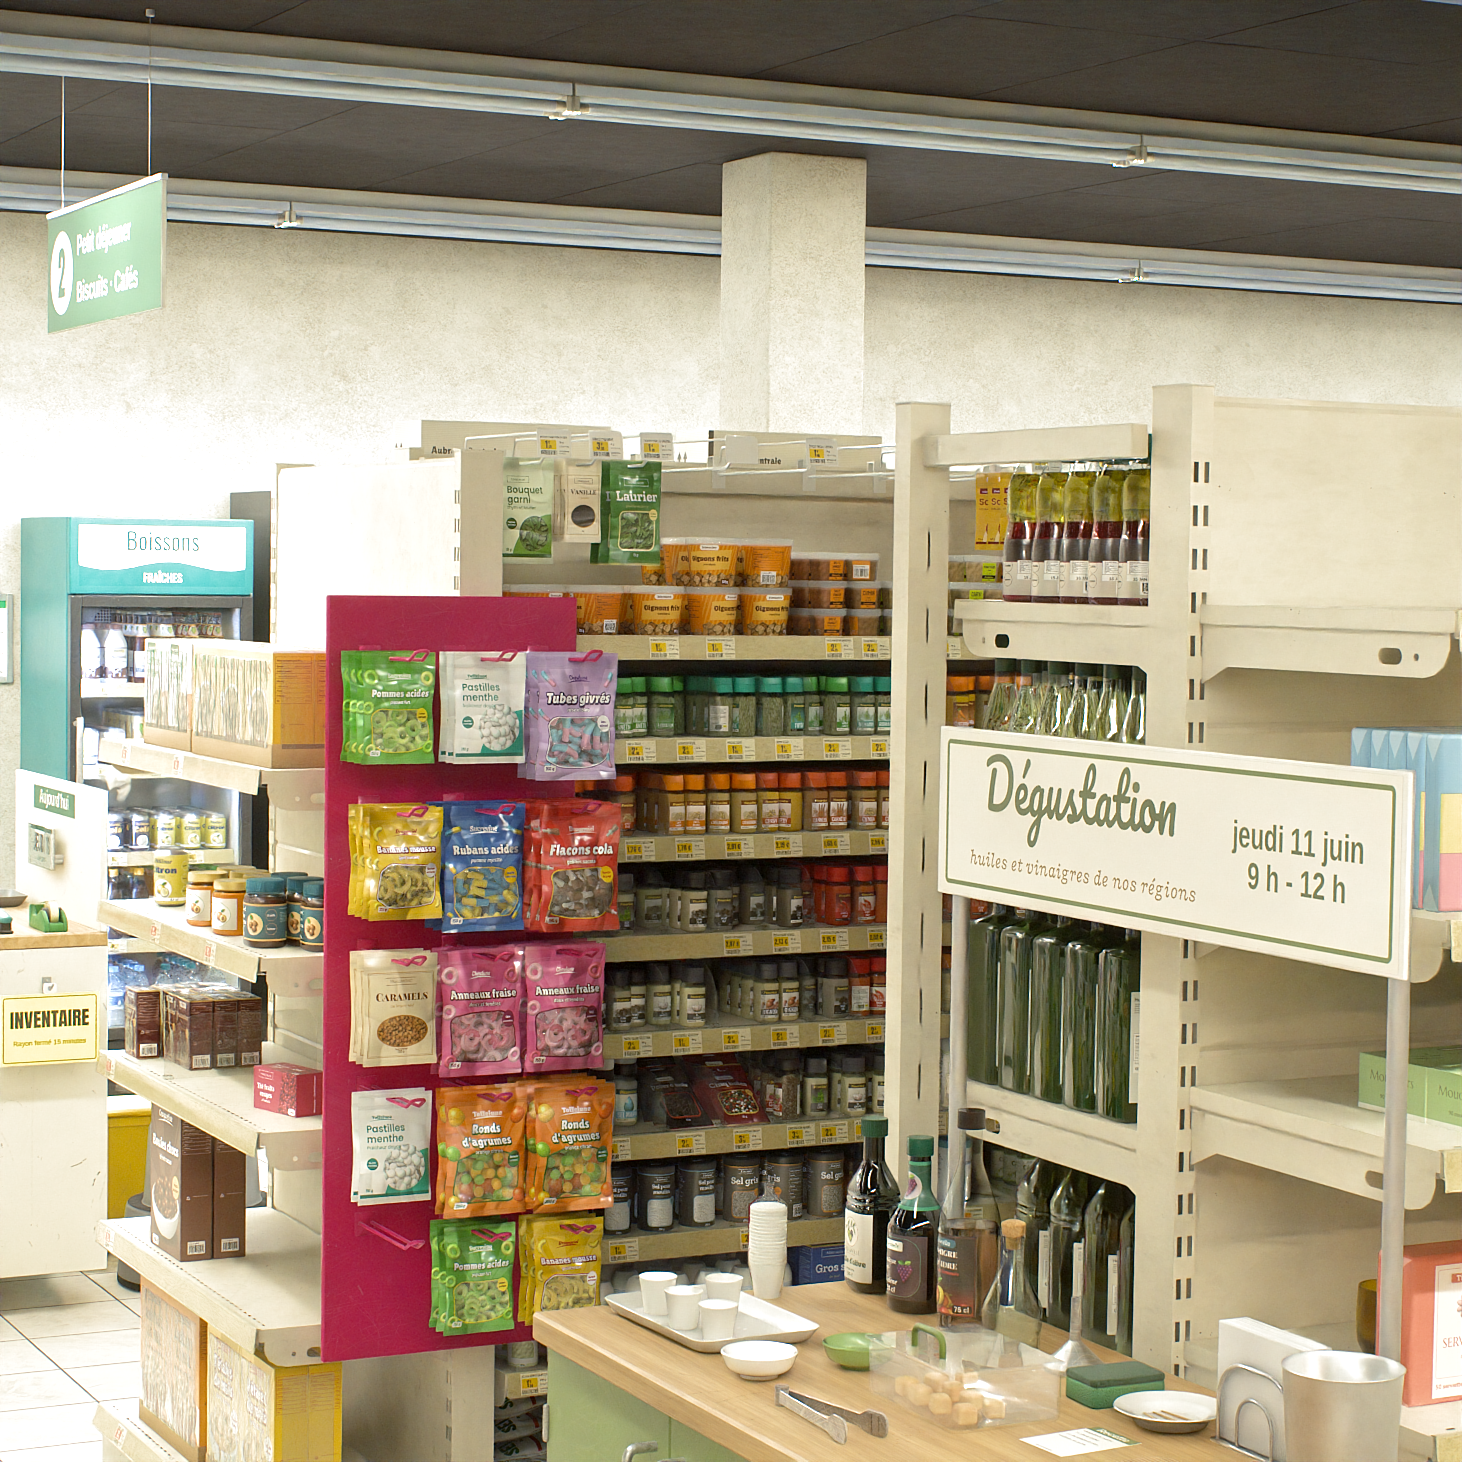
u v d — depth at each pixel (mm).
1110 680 4166
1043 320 12188
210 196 9383
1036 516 4030
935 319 11970
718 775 5772
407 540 5704
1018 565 4070
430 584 5606
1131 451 3678
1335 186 9169
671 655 5654
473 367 11132
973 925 4107
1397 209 9720
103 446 10547
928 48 6857
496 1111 5321
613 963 5805
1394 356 12962
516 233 9835
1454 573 3806
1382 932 3189
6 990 7484
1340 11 6334
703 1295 3929
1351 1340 3695
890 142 7554
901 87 7416
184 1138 5899
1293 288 11195
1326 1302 3778
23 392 10416
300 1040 6262
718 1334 3695
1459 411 3802
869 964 5946
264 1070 5604
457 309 11093
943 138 7533
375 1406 5906
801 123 7361
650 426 11455
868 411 11860
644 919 5808
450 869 5277
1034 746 3770
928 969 4152
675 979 5888
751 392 8687
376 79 6890
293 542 6265
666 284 11454
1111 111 7752
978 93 7492
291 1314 5514
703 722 5806
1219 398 3643
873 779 5905
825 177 8646
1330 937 3265
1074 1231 4048
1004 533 6094
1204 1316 3697
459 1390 5554
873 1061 5964
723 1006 5963
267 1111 5596
